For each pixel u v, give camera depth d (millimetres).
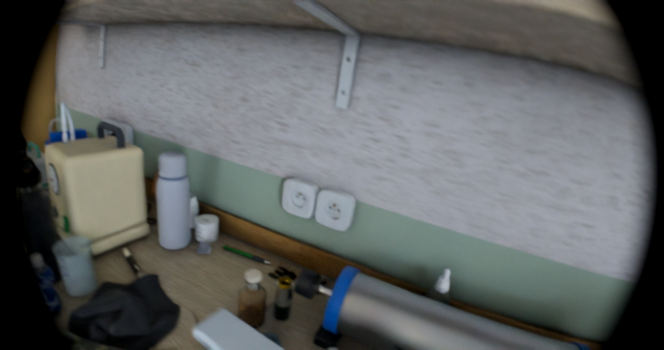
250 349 259
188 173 758
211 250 655
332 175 588
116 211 560
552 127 417
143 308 435
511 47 368
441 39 420
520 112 432
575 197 423
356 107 536
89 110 913
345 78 524
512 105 434
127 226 593
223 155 693
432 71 470
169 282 529
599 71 349
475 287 521
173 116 736
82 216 494
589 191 413
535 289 477
